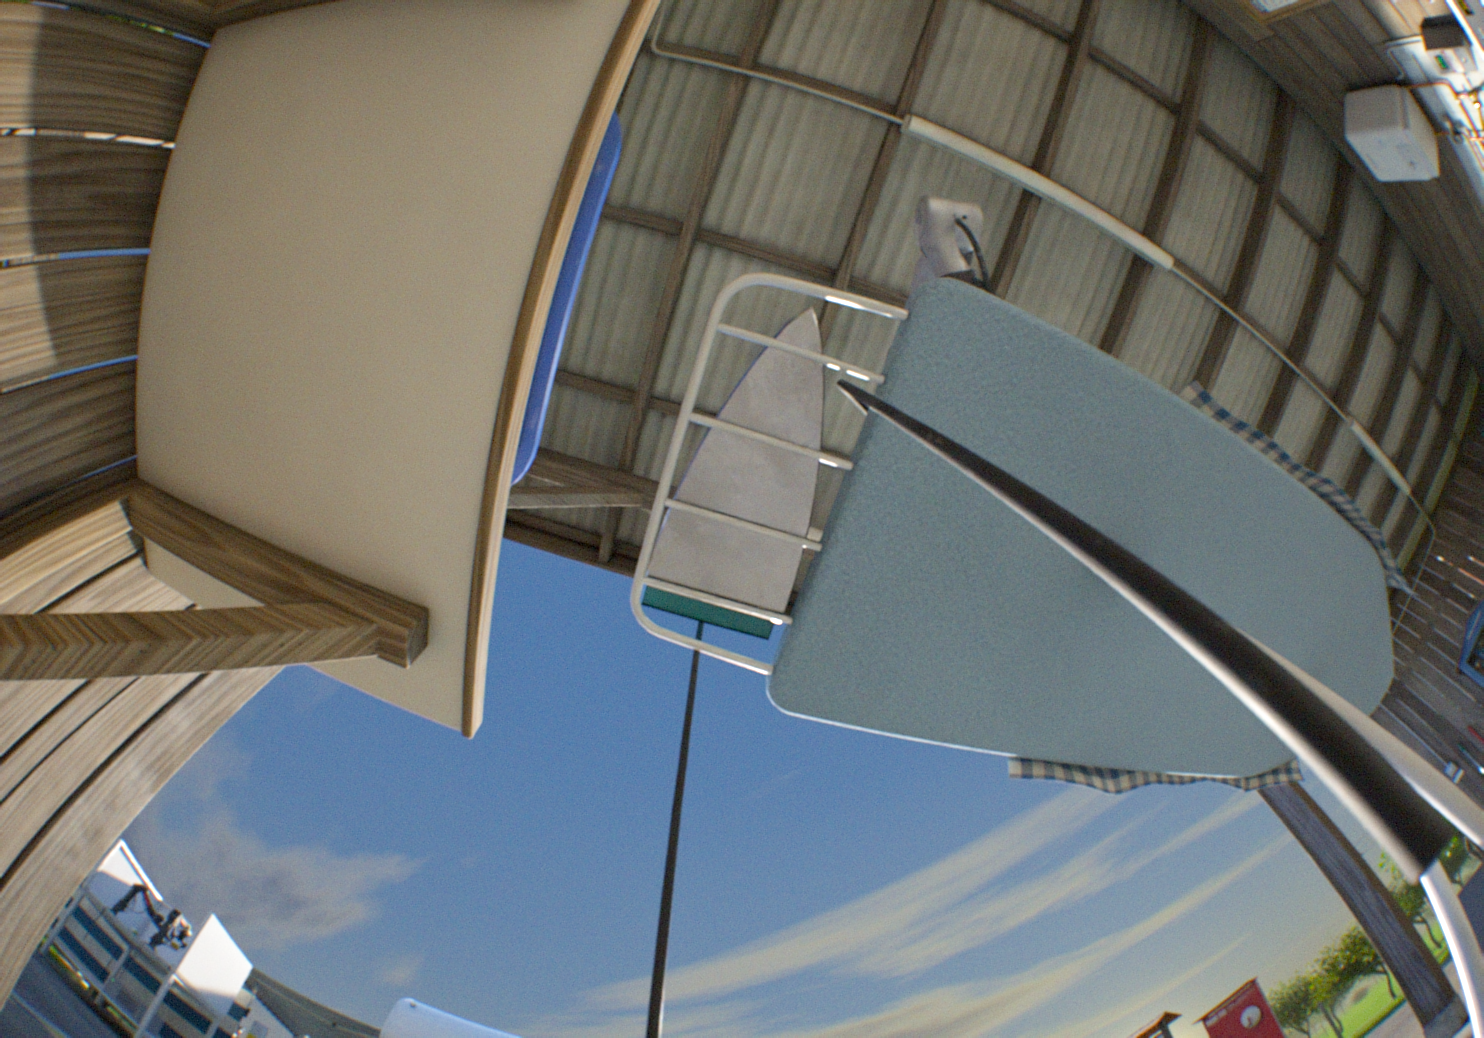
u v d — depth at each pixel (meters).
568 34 0.304
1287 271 1.803
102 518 0.336
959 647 0.453
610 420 2.355
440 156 0.333
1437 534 2.073
